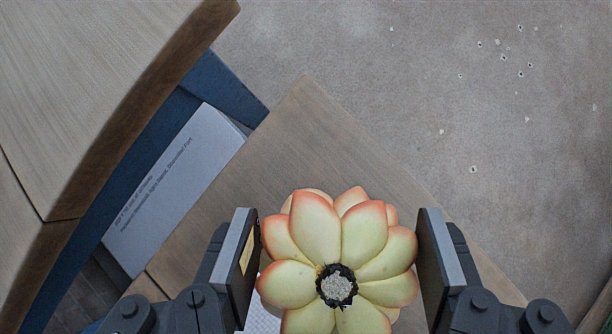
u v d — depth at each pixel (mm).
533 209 928
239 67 1053
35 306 298
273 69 1040
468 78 969
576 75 920
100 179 199
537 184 930
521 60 949
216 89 322
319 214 109
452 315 79
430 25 988
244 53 1053
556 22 934
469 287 81
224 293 93
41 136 173
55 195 170
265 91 1040
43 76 175
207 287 89
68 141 170
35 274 194
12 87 179
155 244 787
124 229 798
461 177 962
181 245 222
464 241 102
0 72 181
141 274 225
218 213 220
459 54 975
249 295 111
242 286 103
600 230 889
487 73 962
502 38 959
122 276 863
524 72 946
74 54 172
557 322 65
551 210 920
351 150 212
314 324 104
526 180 935
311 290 104
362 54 1010
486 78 962
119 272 865
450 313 81
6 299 176
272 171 217
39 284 207
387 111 995
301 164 215
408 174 207
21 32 180
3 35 183
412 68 991
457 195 961
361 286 105
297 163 215
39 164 173
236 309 96
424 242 107
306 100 216
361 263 105
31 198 173
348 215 111
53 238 190
